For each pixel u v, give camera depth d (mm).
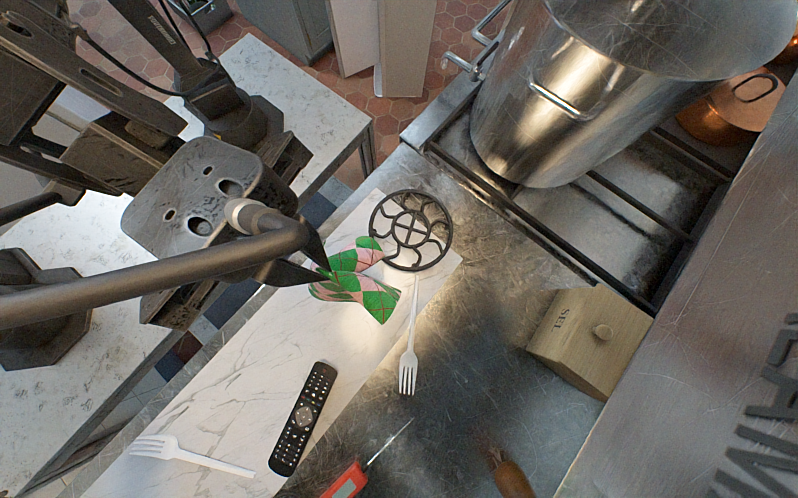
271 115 651
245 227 70
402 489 436
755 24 294
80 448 565
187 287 175
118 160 129
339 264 271
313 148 638
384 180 582
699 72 282
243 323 503
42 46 106
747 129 544
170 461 444
